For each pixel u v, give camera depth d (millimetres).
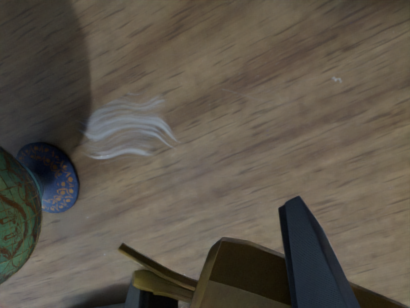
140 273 109
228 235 247
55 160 251
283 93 209
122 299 287
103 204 261
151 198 251
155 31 214
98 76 230
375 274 234
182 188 243
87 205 264
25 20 229
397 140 205
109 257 276
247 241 112
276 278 101
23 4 226
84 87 234
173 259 264
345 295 85
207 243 253
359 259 233
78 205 266
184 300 111
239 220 242
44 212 274
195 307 100
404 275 230
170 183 244
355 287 107
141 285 109
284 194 229
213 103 220
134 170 246
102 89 232
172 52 215
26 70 239
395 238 224
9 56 239
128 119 235
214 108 221
